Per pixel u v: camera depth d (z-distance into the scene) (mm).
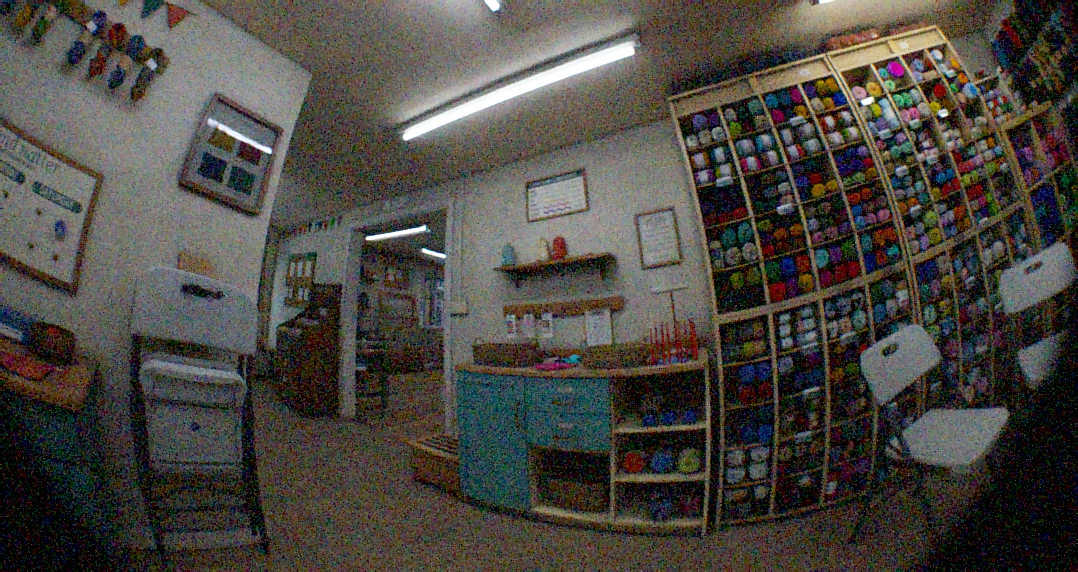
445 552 776
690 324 1255
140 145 710
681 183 1851
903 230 807
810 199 1169
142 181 703
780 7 1170
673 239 1751
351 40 1381
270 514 700
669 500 897
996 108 530
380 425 2434
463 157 2482
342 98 1764
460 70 1635
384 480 1388
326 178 2760
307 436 1780
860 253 915
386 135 2158
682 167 1882
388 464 1633
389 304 6089
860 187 1033
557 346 1847
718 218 1348
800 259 1080
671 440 1278
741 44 1424
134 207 657
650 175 1973
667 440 1289
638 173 2019
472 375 1553
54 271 300
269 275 4109
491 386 1484
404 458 1779
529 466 1218
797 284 1037
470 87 1761
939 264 633
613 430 1138
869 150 1014
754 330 1077
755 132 1378
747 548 514
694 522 756
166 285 590
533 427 1290
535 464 1252
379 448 1888
